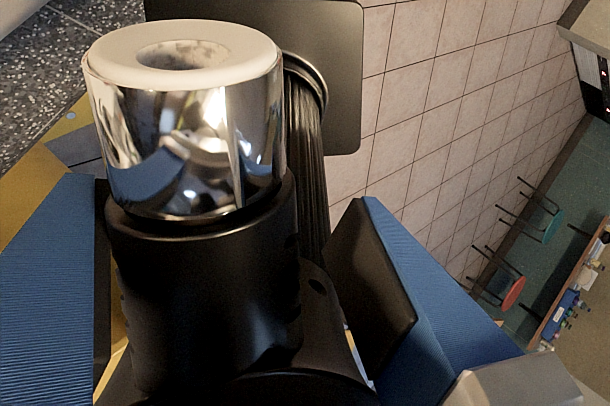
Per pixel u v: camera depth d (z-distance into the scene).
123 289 0.071
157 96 0.058
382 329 0.091
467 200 3.420
